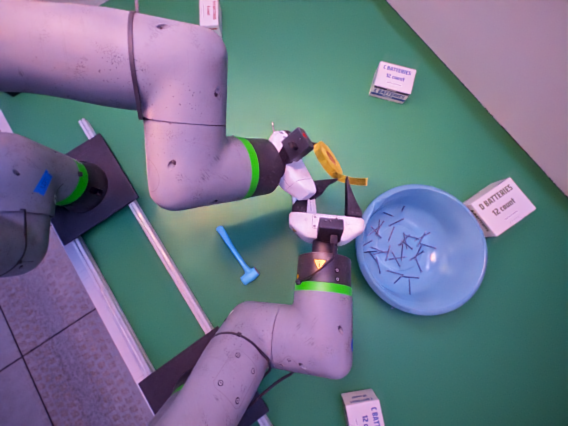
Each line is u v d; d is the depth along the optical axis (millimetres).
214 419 303
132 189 764
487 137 804
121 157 809
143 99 291
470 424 668
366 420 624
